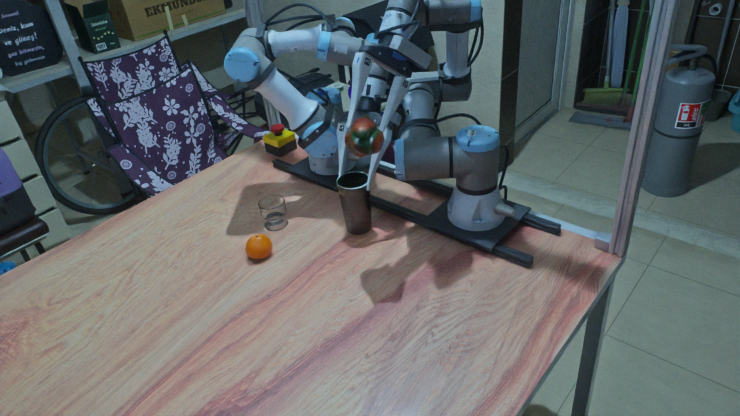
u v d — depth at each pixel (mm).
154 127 2389
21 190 1919
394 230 1276
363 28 2604
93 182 3386
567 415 1795
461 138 1133
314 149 1295
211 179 1549
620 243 1118
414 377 926
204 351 1013
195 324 1074
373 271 1161
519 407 862
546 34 3243
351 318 1052
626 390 1855
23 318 1131
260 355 994
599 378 1903
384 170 1477
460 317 1031
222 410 903
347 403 894
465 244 1211
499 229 1203
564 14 3322
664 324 2079
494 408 864
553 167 3085
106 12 2861
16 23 2629
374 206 1360
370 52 1039
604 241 1142
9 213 1914
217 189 1500
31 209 1973
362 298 1095
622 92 3499
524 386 893
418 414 866
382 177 1480
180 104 2483
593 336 1262
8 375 1006
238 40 1239
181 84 2479
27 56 2707
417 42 2709
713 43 3348
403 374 933
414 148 1146
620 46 3581
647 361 1946
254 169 1577
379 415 870
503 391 888
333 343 1003
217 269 1210
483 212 1193
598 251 1155
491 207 1188
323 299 1102
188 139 2534
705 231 2508
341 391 914
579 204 2758
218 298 1131
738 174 2875
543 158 3177
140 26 3038
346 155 1251
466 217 1197
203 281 1180
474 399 880
